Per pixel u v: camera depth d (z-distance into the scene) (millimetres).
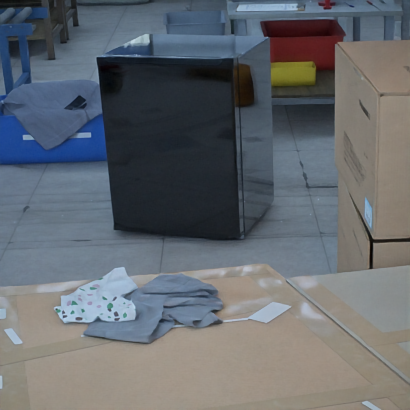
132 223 3870
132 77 3580
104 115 3684
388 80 2318
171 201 3774
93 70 6749
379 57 2560
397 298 2177
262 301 2195
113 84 3614
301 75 5309
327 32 6084
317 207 4141
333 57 5626
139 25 8342
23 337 2073
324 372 1897
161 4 9385
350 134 2622
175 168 3703
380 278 2278
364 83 2366
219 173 3660
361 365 1915
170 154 3682
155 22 8454
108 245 3829
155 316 2117
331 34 6072
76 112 4667
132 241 3859
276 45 5588
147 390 1857
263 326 2085
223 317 2128
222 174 3659
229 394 1834
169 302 2169
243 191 3734
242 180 3713
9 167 4789
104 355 1990
